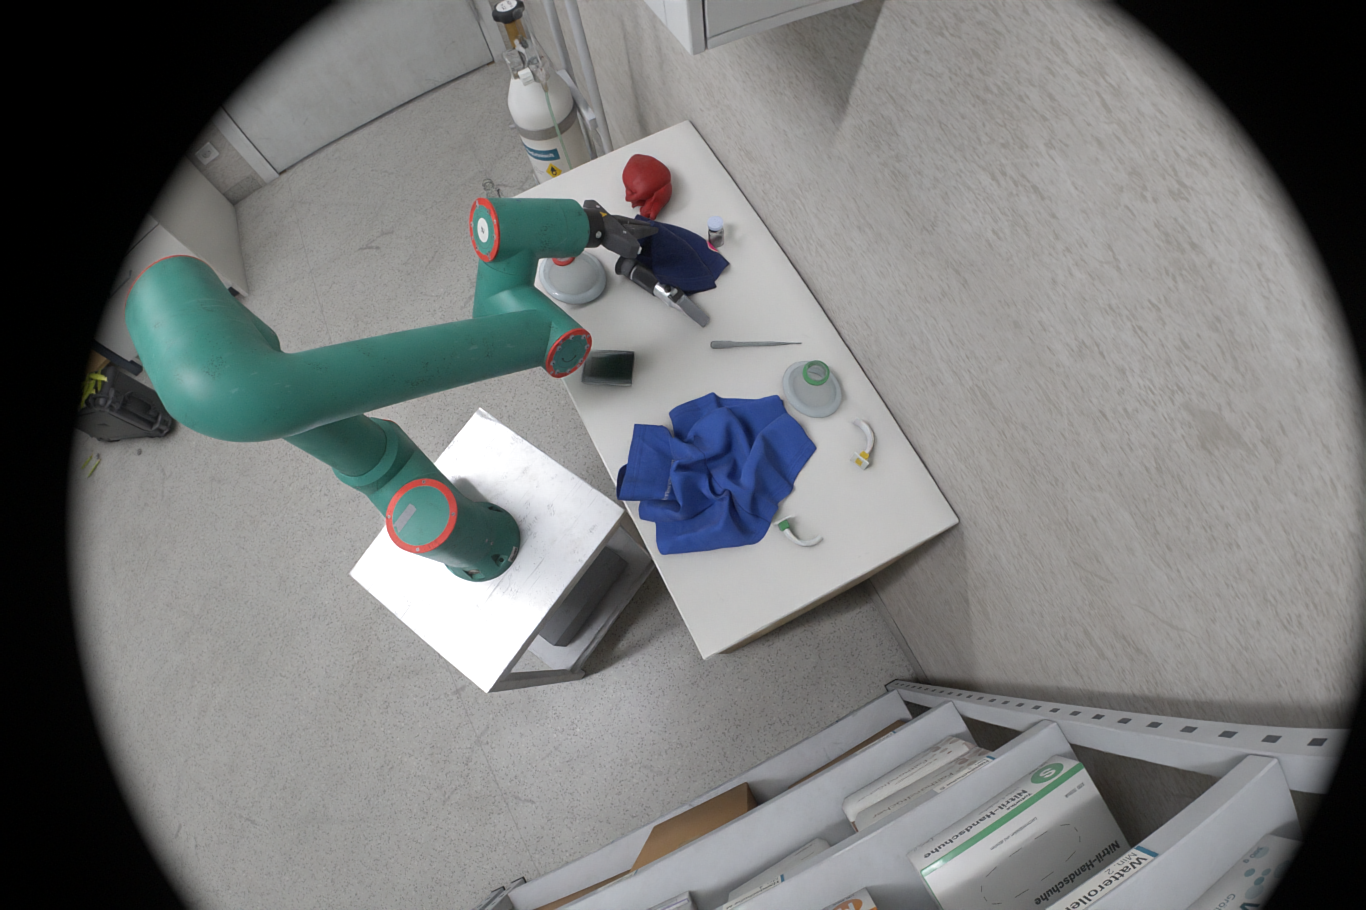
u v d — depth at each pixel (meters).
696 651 1.599
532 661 1.608
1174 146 0.318
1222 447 0.402
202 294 0.475
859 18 0.519
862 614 1.606
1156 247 0.375
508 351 0.688
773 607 0.865
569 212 0.738
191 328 0.447
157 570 1.709
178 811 1.530
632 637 1.614
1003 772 0.672
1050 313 0.511
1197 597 0.496
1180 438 0.438
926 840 0.659
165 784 1.550
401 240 1.948
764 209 0.994
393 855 1.499
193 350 0.441
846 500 0.898
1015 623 0.881
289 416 0.499
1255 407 0.359
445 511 0.839
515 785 1.535
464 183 1.994
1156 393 0.441
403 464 0.865
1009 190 0.478
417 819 1.521
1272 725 0.457
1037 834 0.599
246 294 1.922
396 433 0.854
